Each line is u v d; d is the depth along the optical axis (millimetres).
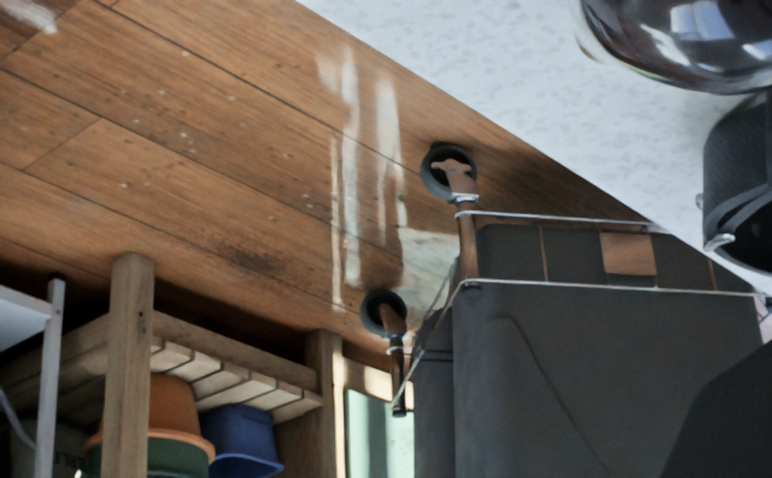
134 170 1984
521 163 2009
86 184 2014
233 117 1869
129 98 1816
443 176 1930
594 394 1814
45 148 1918
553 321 1857
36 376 2323
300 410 2463
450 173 1921
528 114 295
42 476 2098
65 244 2181
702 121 300
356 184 2047
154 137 1905
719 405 108
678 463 109
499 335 1831
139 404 2111
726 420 107
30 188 2017
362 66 1774
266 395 2390
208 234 2169
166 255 2228
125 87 1793
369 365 2678
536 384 1801
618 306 1887
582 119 298
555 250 1912
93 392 2353
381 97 1840
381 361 2662
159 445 2190
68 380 2301
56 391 2178
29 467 2369
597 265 1912
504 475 1736
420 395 2180
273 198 2075
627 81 285
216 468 2522
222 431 2390
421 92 1833
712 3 197
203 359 2254
